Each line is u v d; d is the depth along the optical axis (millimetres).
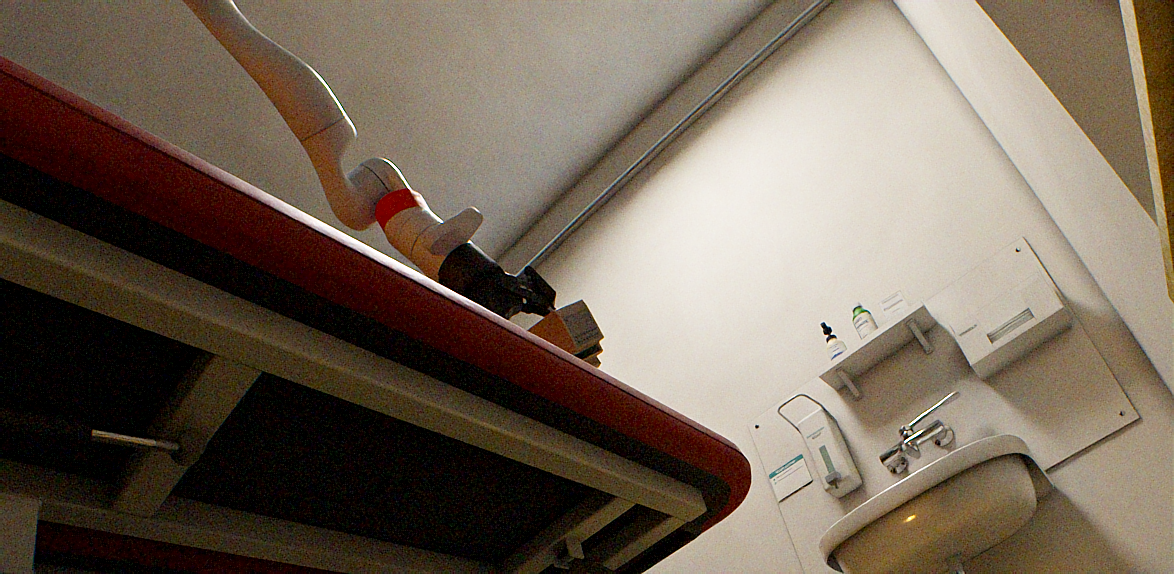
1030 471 1740
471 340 527
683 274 2688
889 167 2293
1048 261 1971
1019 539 1894
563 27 2541
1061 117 1209
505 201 3098
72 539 548
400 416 525
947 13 1610
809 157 2471
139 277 369
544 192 3127
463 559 781
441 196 2969
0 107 290
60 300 379
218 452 529
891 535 1638
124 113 2223
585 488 750
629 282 2836
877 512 1637
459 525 731
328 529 656
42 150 311
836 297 2315
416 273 495
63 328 394
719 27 2733
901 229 2231
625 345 2785
